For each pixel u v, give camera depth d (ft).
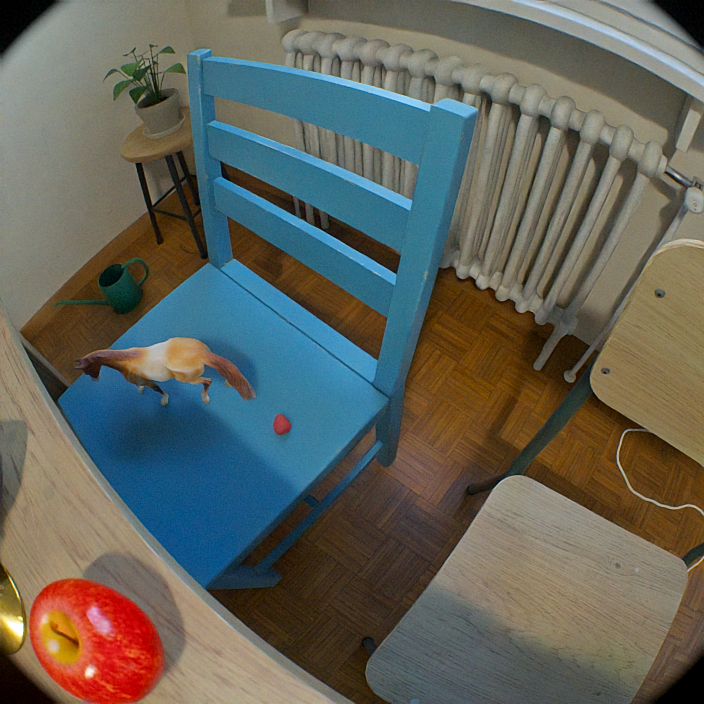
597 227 2.591
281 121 3.893
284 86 1.243
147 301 4.175
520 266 3.194
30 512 0.711
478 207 2.777
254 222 1.906
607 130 1.756
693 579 2.397
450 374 3.632
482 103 2.293
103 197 3.973
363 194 1.352
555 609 1.375
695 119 1.240
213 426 1.875
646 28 1.241
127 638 0.457
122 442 1.830
